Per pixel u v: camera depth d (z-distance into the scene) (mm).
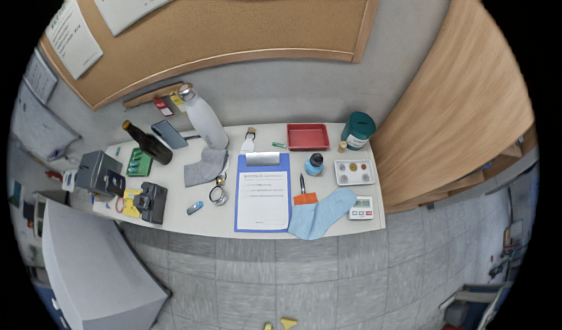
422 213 1036
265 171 483
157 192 429
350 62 309
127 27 152
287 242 1075
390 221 1056
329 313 838
